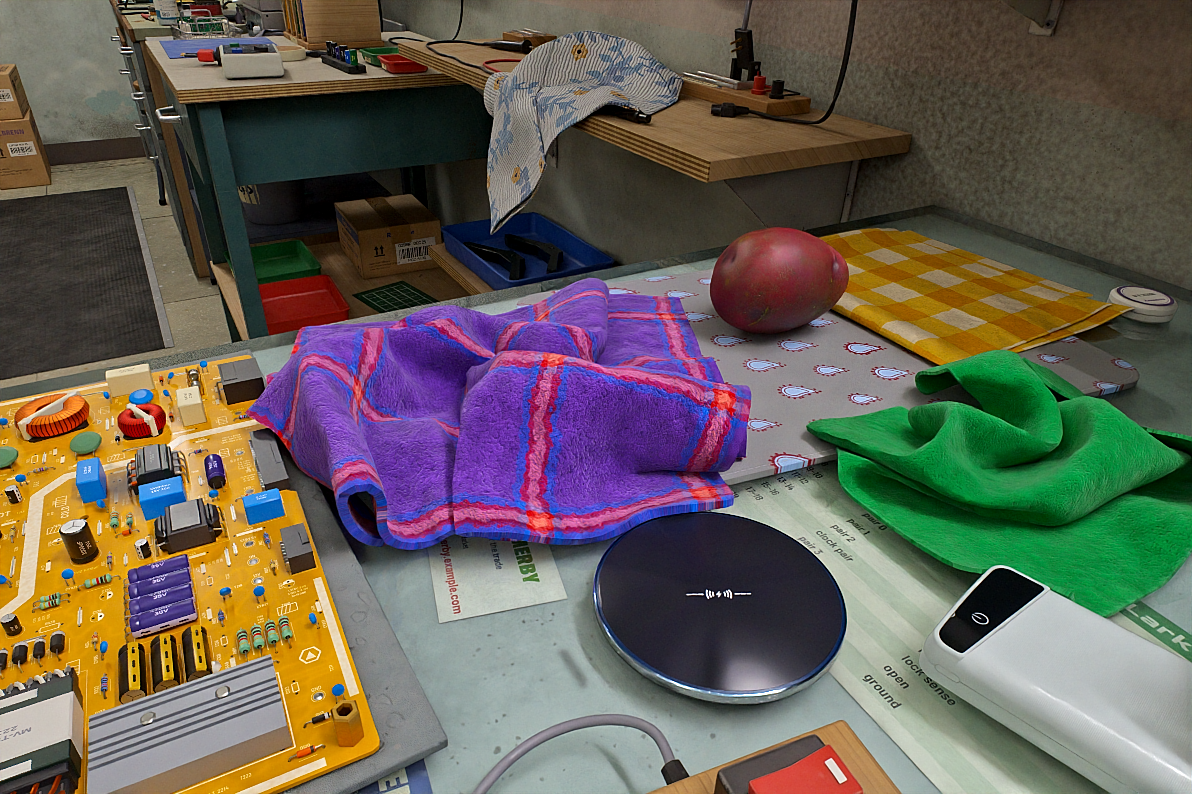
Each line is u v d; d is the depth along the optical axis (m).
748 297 0.470
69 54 3.570
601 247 1.404
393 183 2.444
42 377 2.027
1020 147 0.702
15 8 3.405
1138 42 0.602
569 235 1.449
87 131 3.739
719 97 0.898
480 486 0.339
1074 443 0.372
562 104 0.870
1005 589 0.295
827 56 0.864
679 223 1.180
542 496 0.346
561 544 0.335
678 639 0.289
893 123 0.811
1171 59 0.586
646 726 0.251
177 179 2.440
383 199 2.010
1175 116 0.593
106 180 3.545
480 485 0.339
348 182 2.502
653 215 1.236
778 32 0.917
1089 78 0.639
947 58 0.742
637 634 0.291
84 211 3.161
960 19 0.721
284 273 1.782
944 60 0.745
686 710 0.284
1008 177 0.718
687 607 0.303
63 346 2.172
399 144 1.490
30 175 3.414
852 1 0.749
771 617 0.300
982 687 0.264
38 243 2.844
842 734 0.240
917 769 0.266
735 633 0.292
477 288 1.332
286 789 0.236
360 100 1.418
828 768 0.207
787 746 0.222
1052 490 0.341
